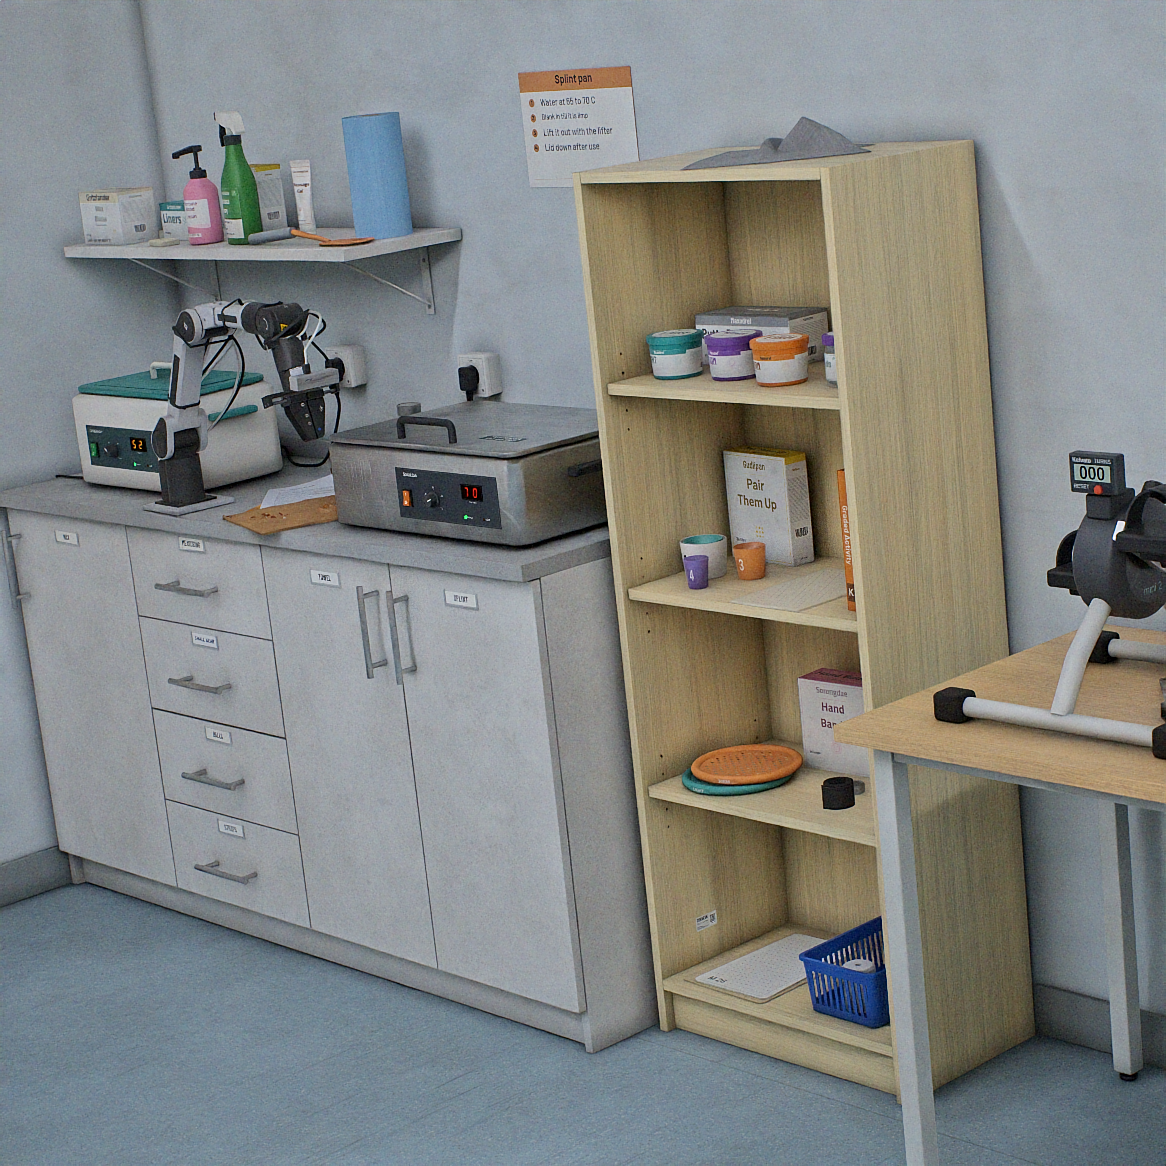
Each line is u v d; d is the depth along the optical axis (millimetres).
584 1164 4210
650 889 4635
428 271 5243
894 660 4171
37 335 5662
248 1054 4789
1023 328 4211
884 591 4139
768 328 4411
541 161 4935
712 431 4621
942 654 4250
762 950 4737
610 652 4566
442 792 4741
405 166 5227
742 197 4552
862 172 4011
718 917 4751
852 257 4014
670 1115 4354
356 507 4809
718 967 4681
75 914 5631
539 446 4509
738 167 4125
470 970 4802
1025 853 4459
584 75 4800
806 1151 4173
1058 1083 4320
